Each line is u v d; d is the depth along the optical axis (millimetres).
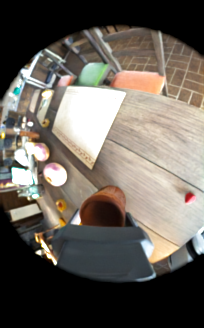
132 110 260
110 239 77
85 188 356
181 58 727
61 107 454
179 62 748
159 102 223
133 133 260
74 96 395
